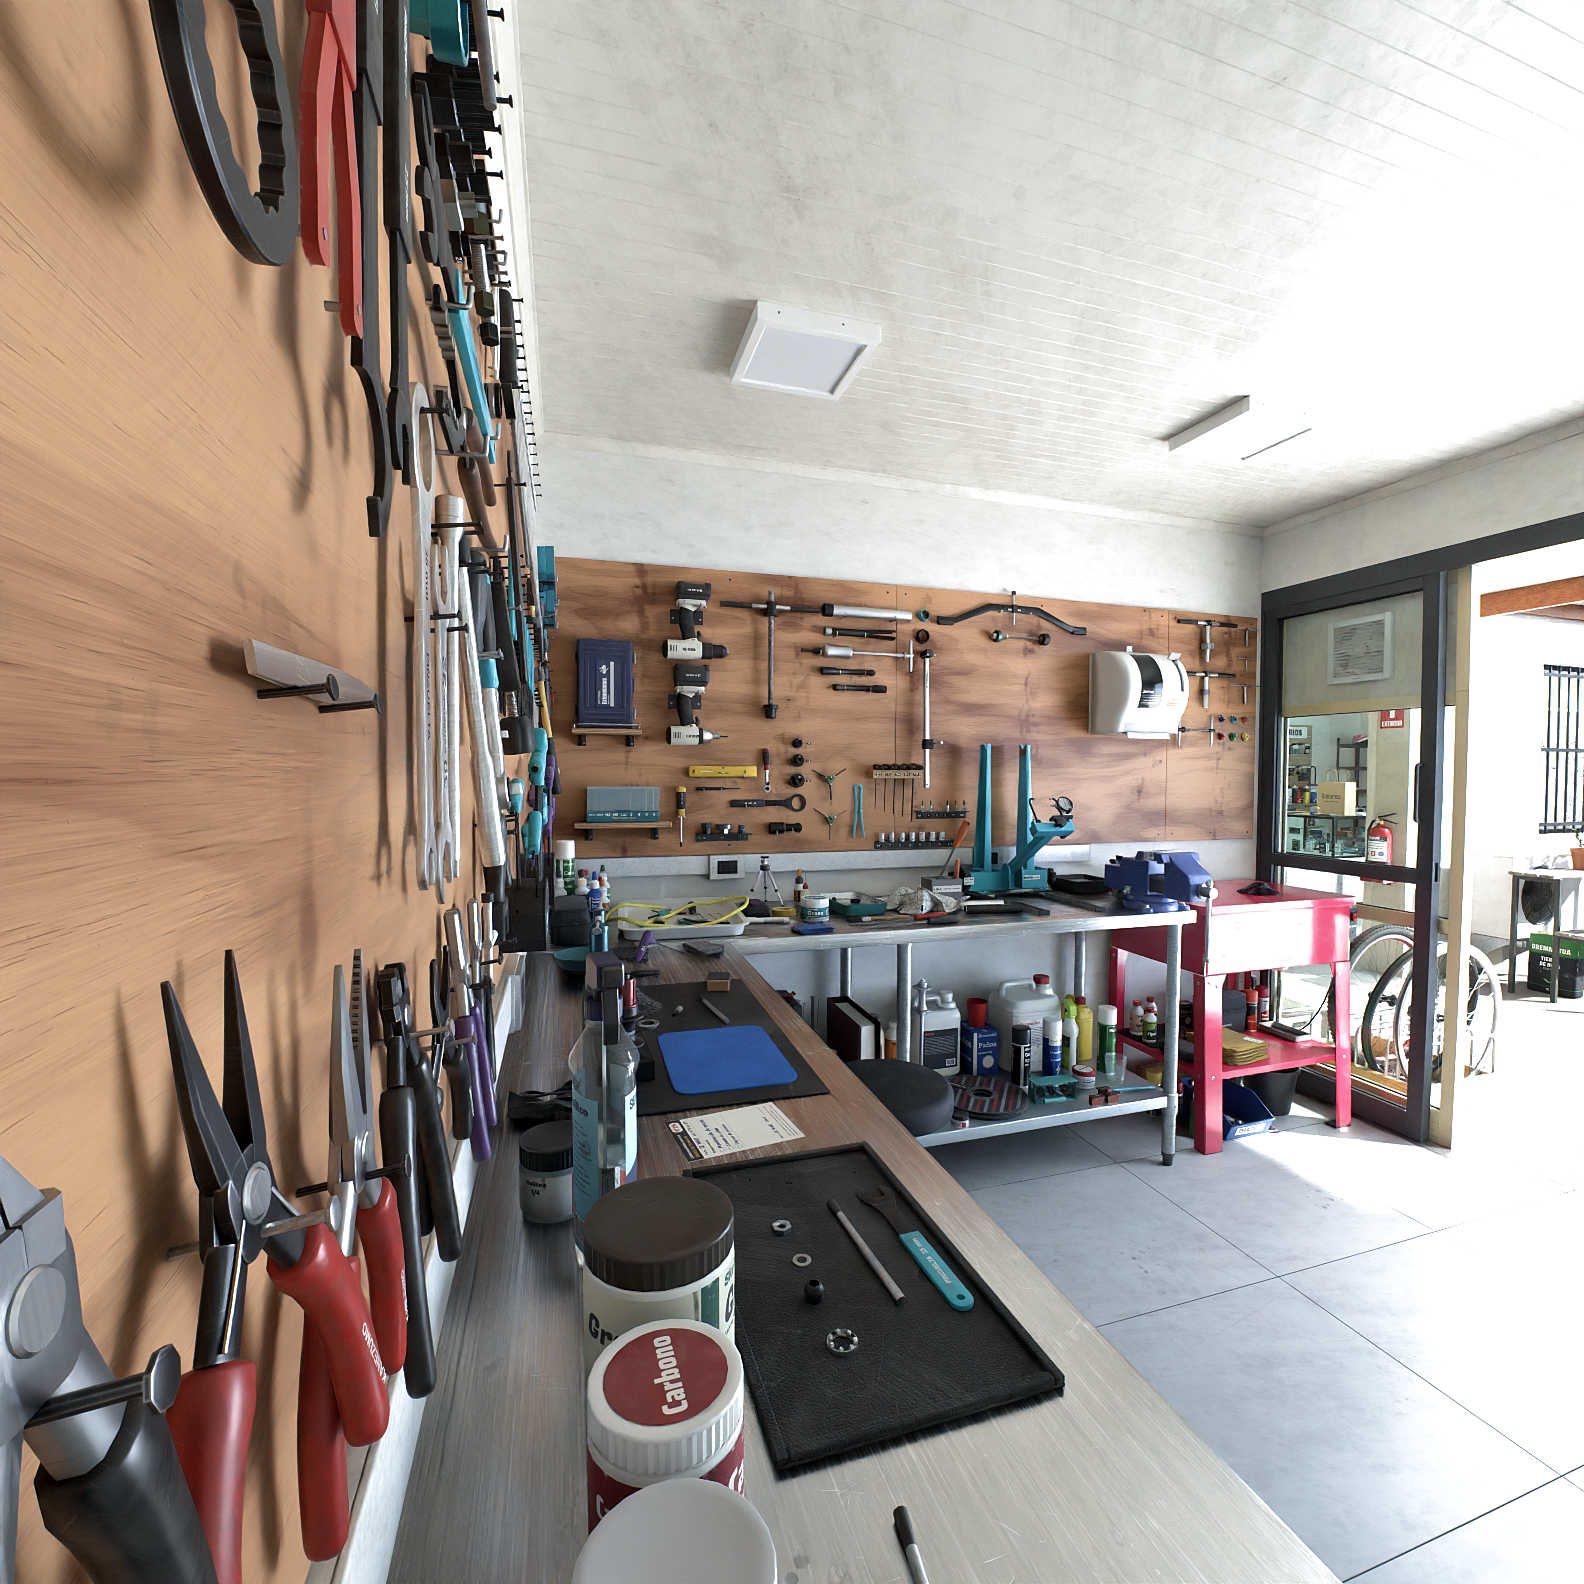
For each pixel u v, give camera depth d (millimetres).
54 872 132
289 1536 233
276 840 237
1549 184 1274
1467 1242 2037
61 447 133
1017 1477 463
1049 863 2932
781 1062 1132
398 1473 330
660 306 1684
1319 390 2016
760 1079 1069
